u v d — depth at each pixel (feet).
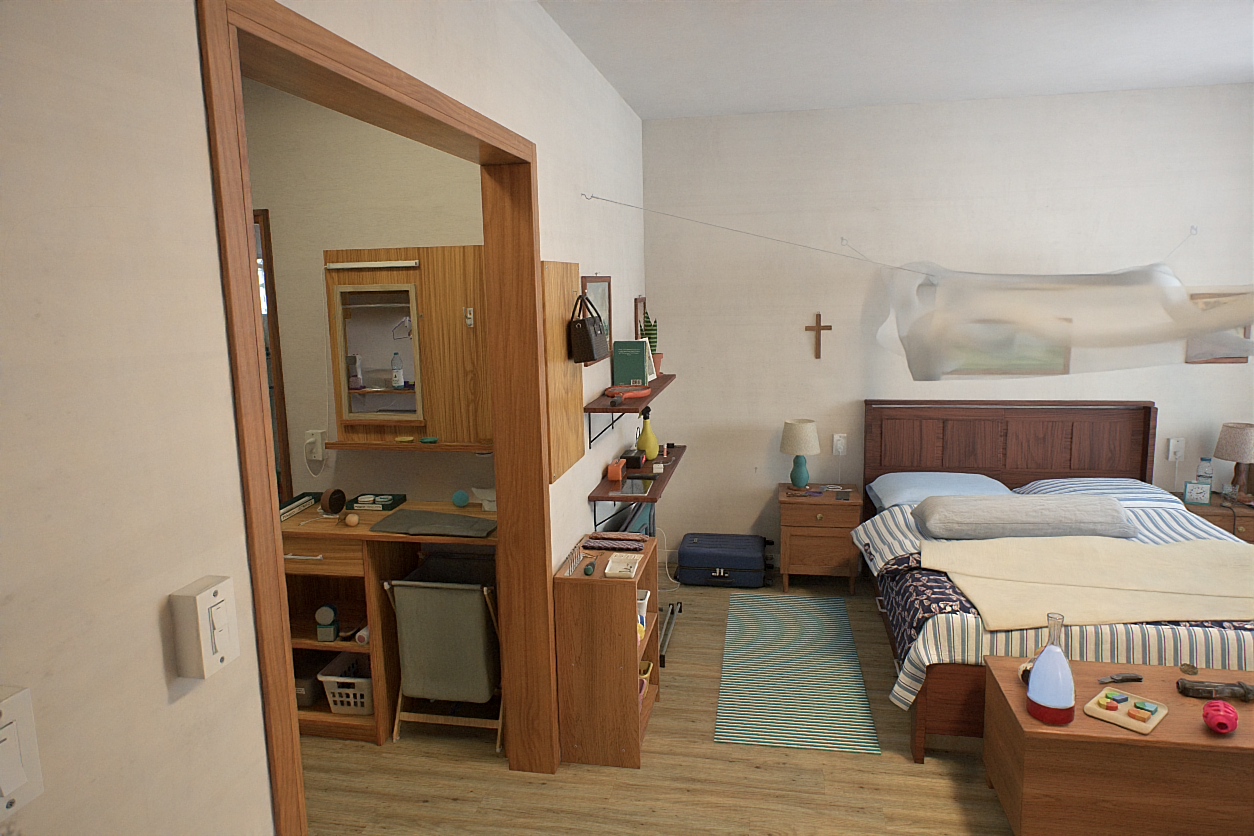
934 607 9.640
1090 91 13.977
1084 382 14.734
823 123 14.912
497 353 8.933
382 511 10.767
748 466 16.134
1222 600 9.650
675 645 12.911
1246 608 9.404
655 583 10.940
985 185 14.554
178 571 3.617
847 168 14.950
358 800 9.193
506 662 9.483
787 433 15.060
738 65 11.736
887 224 14.965
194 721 3.721
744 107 14.619
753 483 16.166
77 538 3.095
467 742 10.308
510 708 9.564
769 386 15.818
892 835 8.413
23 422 2.872
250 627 4.112
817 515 14.478
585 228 11.113
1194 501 13.740
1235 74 12.993
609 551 10.344
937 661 9.386
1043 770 7.706
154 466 3.475
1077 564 10.682
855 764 9.651
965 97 14.220
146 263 3.425
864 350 15.379
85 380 3.127
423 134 6.823
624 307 13.920
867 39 10.597
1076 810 7.704
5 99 2.799
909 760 9.706
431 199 10.583
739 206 15.415
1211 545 10.824
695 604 14.525
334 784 9.500
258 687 4.177
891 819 8.660
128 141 3.327
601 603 9.428
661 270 15.877
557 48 9.680
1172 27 10.385
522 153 8.267
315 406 11.353
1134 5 9.486
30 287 2.896
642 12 9.325
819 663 12.148
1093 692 8.255
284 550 10.104
